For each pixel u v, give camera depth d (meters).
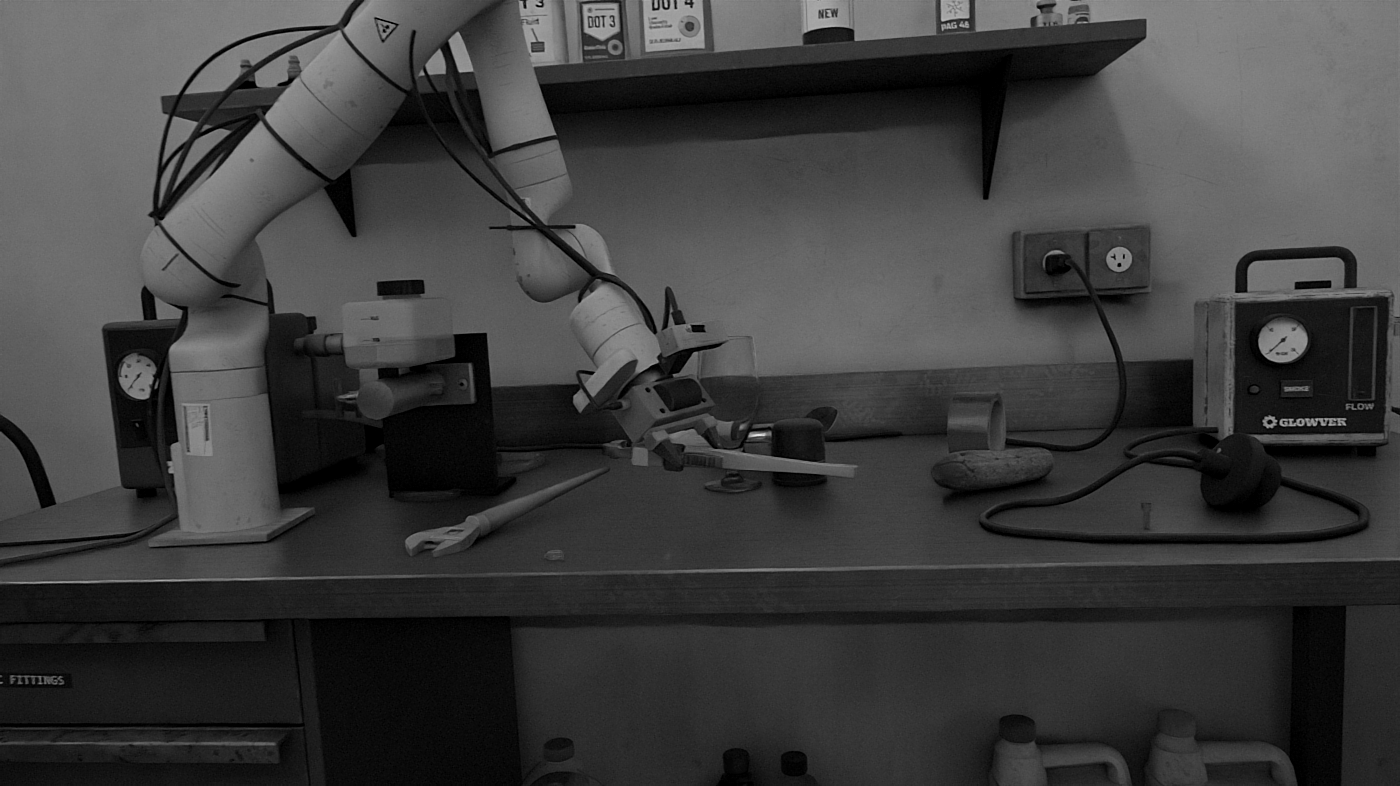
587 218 1.528
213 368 1.009
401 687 1.127
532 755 1.652
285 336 1.262
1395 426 1.437
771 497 1.101
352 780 1.002
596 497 1.149
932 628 1.550
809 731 1.593
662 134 1.499
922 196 1.469
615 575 0.842
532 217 1.012
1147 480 1.089
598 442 1.536
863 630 1.562
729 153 1.492
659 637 1.601
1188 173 1.424
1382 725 1.493
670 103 1.469
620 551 0.905
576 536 0.970
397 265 1.571
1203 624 1.503
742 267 1.511
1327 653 1.381
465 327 1.571
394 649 1.112
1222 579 0.787
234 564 0.930
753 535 0.938
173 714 0.956
